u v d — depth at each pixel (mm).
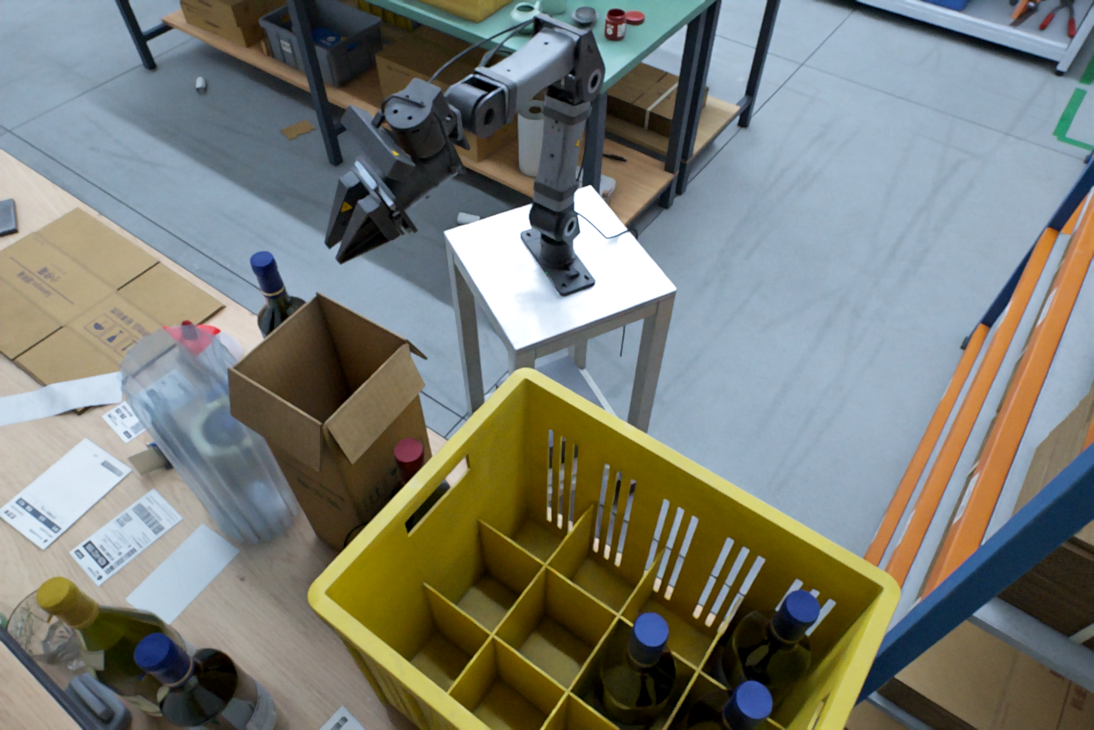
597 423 761
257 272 938
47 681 429
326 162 2926
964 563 873
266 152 2964
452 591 923
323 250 2618
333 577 653
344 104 2891
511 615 812
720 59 3408
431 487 725
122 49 3438
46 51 3424
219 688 712
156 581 991
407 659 904
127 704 897
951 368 2306
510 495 932
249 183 2844
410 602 823
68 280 1323
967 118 3130
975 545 998
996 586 812
